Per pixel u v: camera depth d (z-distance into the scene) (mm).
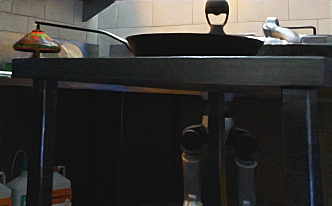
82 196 3989
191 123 3658
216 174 1675
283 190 3251
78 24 4091
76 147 3978
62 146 3870
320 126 3175
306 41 2822
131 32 4059
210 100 1718
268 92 1329
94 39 4218
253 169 2578
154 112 3842
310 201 801
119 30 4130
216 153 1683
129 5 4105
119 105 3226
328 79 793
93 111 4071
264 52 1339
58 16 3934
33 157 1137
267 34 2691
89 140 4089
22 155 3587
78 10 4103
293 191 816
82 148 4026
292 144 825
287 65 813
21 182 2781
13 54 3559
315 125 830
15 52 3574
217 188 1667
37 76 1121
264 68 833
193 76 903
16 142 3556
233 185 3432
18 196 2732
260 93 1506
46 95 1145
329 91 964
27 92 3657
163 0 3926
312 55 1266
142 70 965
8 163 3495
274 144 3314
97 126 4043
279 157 3288
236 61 861
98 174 4063
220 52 1022
